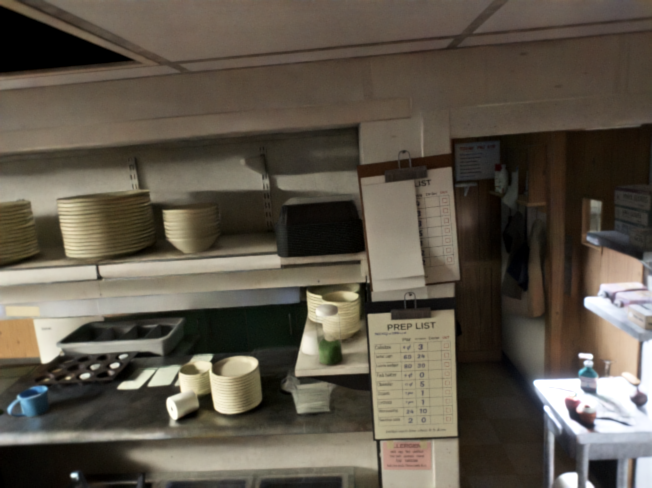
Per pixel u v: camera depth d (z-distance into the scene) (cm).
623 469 231.8
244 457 185.0
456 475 131.2
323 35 86.2
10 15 63.9
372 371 125.6
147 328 239.1
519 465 302.5
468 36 97.6
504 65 110.9
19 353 475.1
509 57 110.5
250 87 114.9
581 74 110.4
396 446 131.6
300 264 167.5
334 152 160.1
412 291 122.8
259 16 70.1
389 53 109.8
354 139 158.9
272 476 177.0
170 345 218.3
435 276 119.8
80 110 118.2
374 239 118.3
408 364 124.7
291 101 115.1
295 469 181.1
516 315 394.9
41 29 71.4
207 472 183.4
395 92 113.4
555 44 109.4
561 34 103.4
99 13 64.0
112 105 117.6
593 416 194.1
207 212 136.0
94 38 75.5
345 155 160.1
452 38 98.3
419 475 133.2
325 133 157.3
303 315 374.8
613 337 261.2
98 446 187.5
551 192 310.0
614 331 259.8
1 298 171.3
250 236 159.2
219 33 78.7
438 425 127.5
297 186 163.1
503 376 415.0
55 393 184.2
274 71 113.9
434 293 121.3
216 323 380.1
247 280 164.9
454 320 121.9
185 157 163.2
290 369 188.7
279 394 169.9
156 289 167.4
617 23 97.1
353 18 75.8
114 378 193.1
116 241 135.6
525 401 373.8
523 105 111.3
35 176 167.4
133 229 138.5
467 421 353.6
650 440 189.4
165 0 59.9
